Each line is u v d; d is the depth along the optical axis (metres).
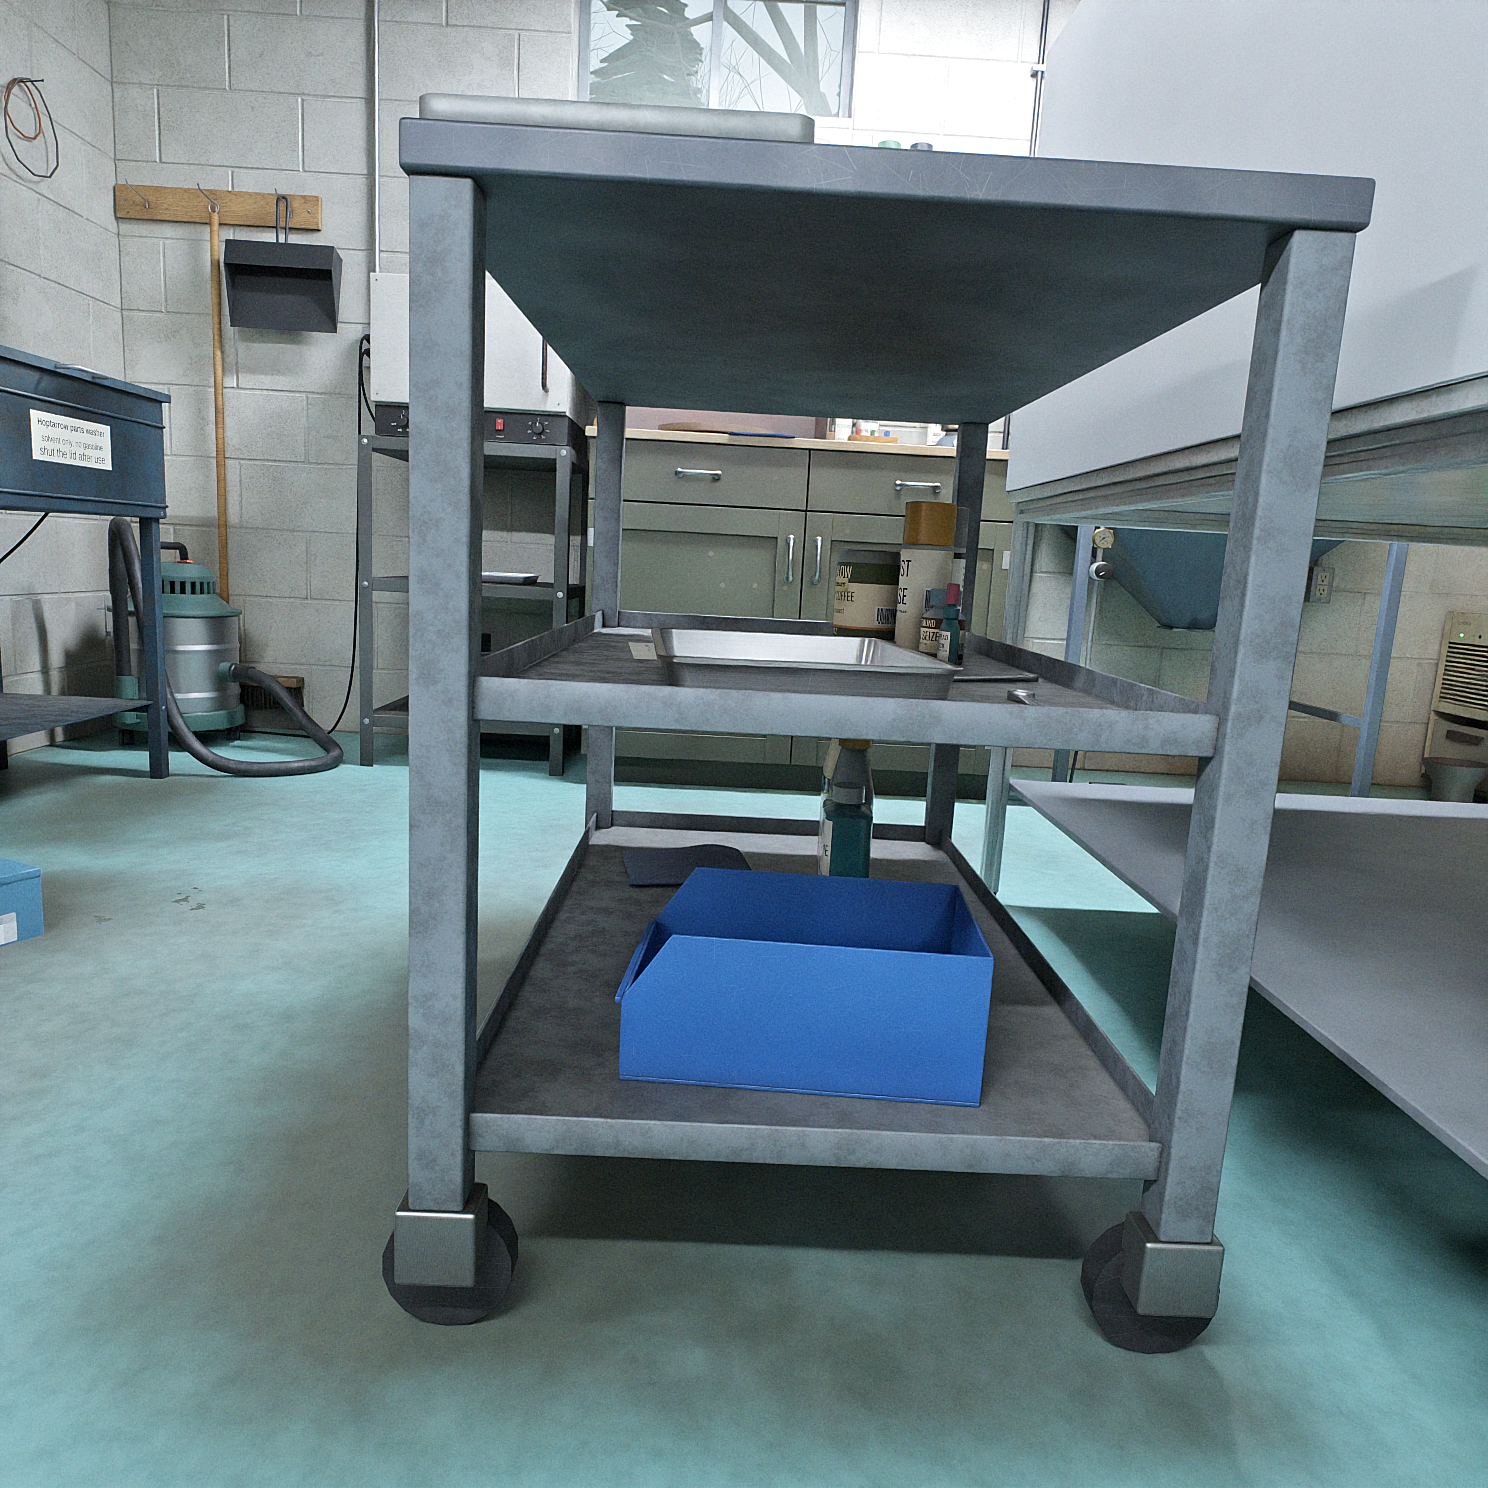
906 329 1.003
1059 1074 0.941
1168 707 0.862
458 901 0.730
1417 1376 0.827
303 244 2.980
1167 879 1.349
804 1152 0.781
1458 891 1.368
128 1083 1.158
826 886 1.054
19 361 1.955
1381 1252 0.981
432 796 0.717
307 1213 0.952
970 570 1.634
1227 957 0.743
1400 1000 0.987
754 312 0.968
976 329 0.987
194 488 3.194
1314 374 0.676
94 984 1.403
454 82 3.010
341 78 3.005
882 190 0.650
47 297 2.775
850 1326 0.848
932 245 0.740
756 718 0.725
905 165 0.647
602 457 1.599
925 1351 0.825
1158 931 1.852
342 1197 0.978
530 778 2.810
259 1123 1.093
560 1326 0.830
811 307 0.937
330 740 2.893
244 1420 0.726
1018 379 1.226
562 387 2.719
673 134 0.644
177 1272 0.867
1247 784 0.722
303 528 3.218
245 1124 1.090
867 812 1.301
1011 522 2.703
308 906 1.743
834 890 1.054
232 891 1.796
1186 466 1.144
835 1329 0.844
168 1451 0.698
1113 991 1.570
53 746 2.883
